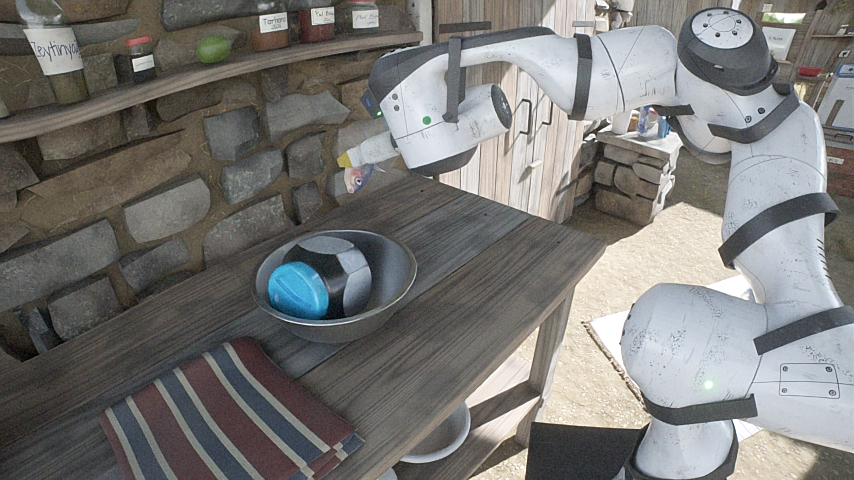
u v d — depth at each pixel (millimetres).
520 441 1453
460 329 817
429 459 1025
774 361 277
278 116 1063
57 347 721
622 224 2818
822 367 260
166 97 823
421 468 1074
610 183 2841
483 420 1209
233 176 1045
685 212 2971
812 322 273
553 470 591
